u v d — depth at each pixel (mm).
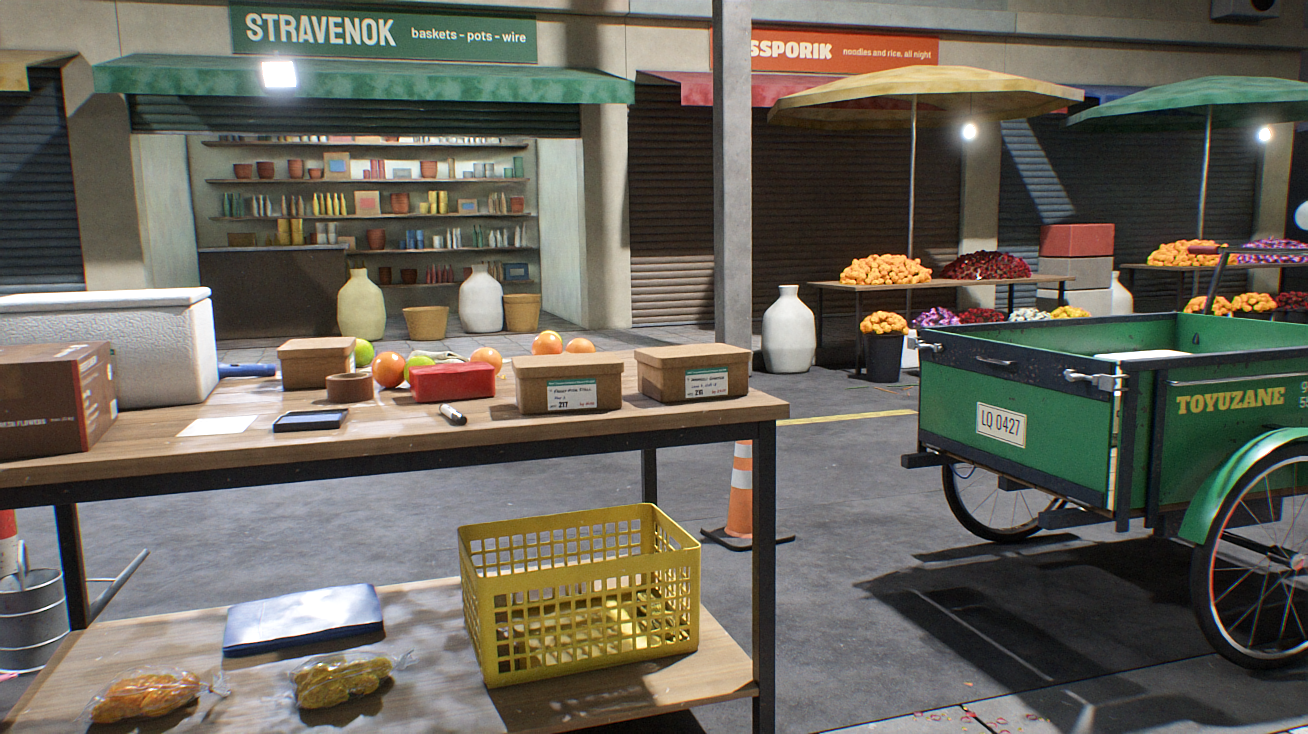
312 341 2058
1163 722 1989
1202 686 2138
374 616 2099
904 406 5483
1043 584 2758
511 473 4146
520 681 1821
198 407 1766
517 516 3516
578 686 1805
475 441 1525
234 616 2114
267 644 1980
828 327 8663
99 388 1529
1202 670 2214
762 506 1727
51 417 1390
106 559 3137
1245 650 2166
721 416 1653
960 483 3840
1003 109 7896
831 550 3082
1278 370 2194
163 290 1937
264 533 3378
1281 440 2079
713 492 3782
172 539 3332
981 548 3072
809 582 2810
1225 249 2985
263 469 1451
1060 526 2167
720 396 1747
